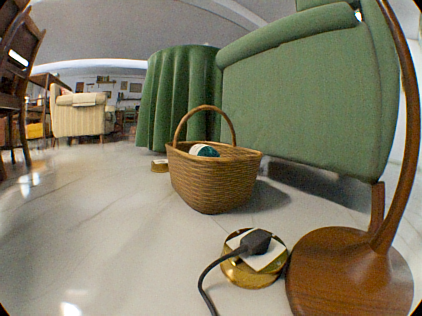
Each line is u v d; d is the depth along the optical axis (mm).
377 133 188
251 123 535
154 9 1693
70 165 616
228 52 560
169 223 301
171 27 2345
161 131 837
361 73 189
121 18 1722
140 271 167
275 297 129
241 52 507
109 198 368
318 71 290
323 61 269
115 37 2316
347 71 219
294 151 394
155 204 376
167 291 142
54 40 1395
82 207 291
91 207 303
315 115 321
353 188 473
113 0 1176
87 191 381
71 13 983
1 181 198
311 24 246
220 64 640
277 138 444
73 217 242
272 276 147
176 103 801
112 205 336
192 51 753
